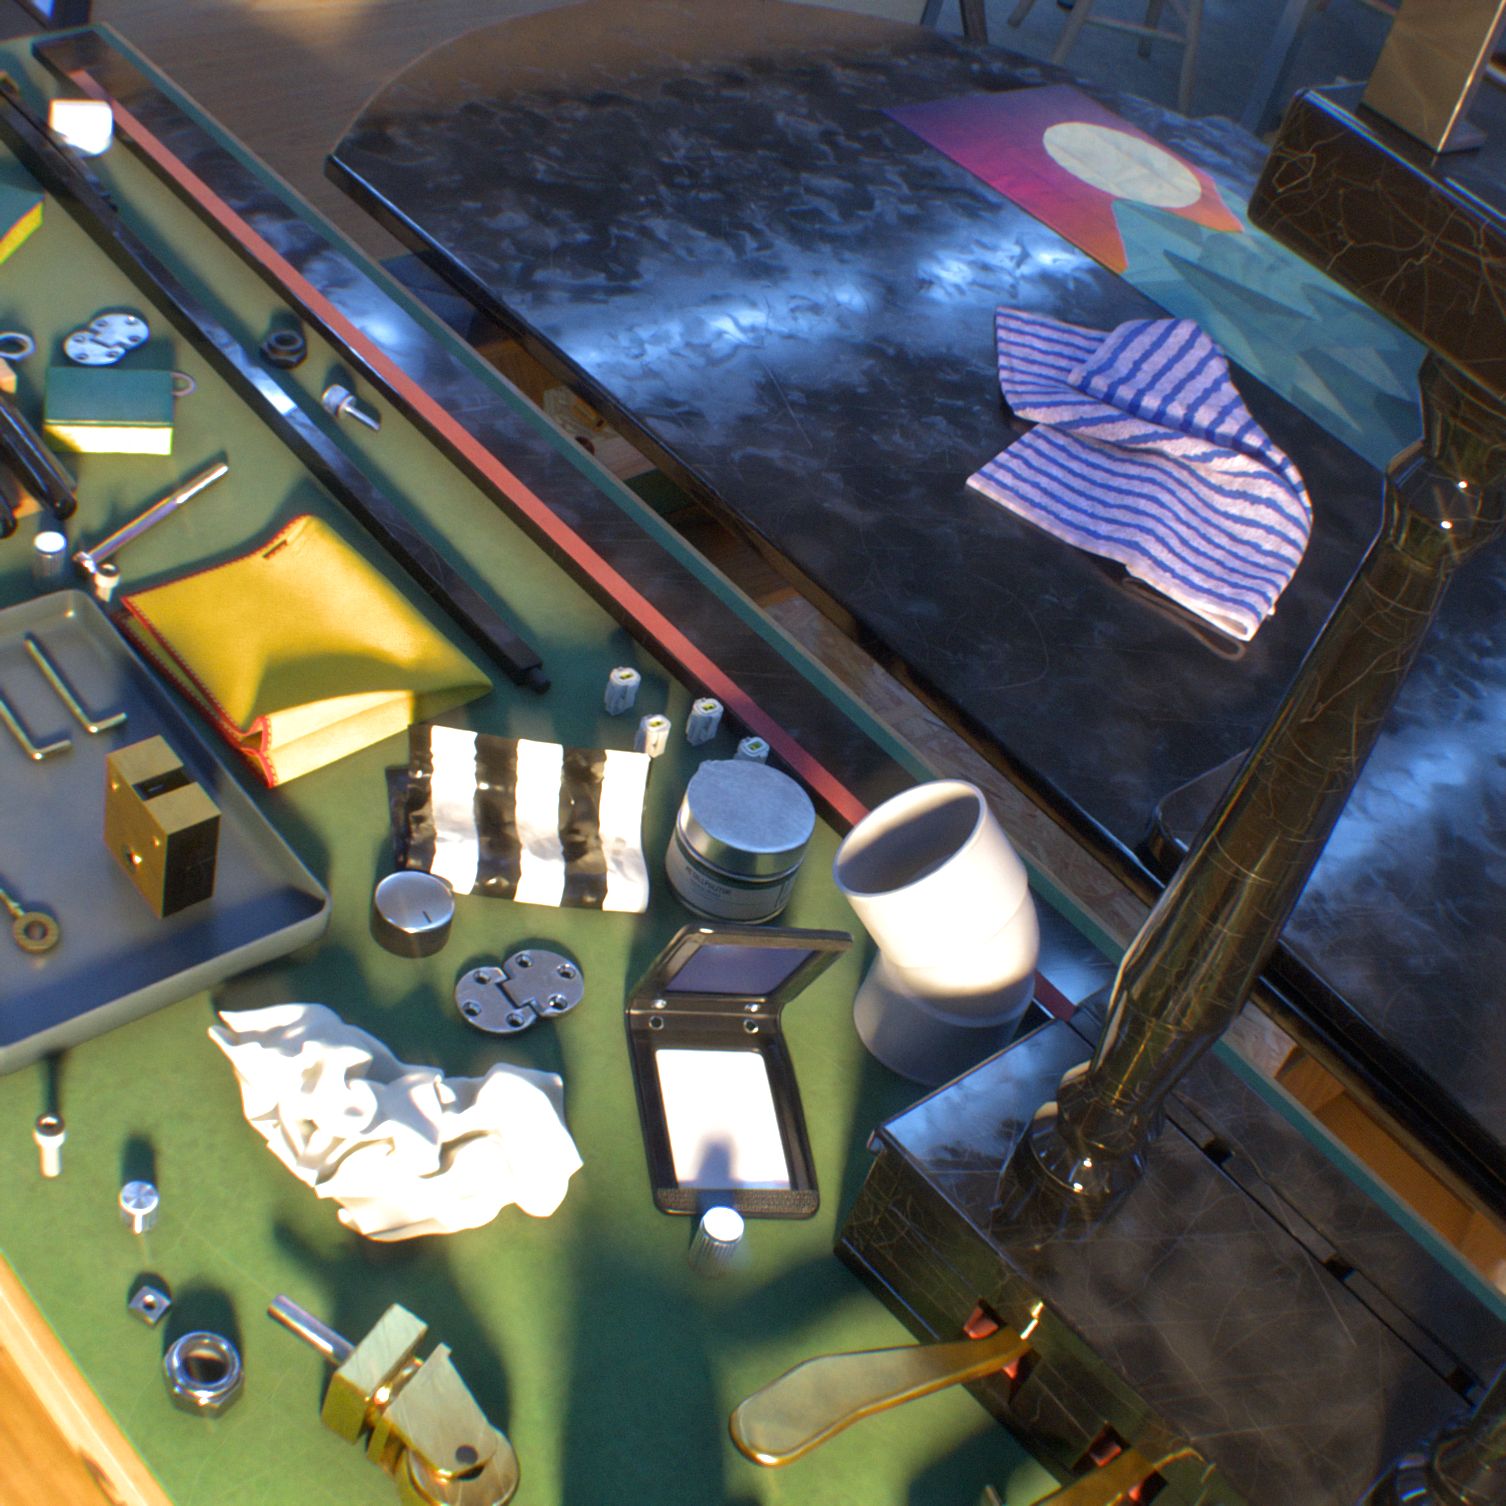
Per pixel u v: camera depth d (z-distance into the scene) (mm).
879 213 1687
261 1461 764
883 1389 820
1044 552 1380
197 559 1141
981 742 1235
